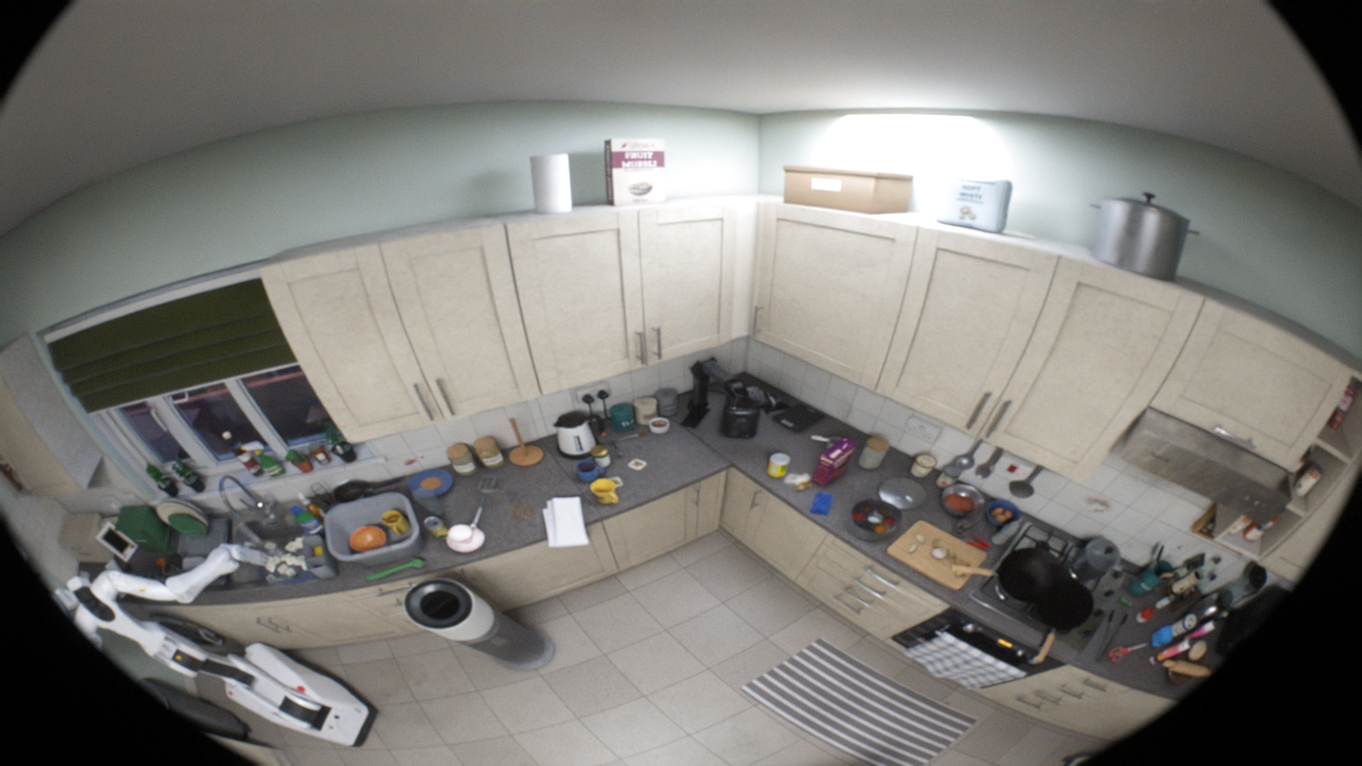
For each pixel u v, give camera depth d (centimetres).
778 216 146.7
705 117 159.8
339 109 82.6
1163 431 49.2
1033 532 102.0
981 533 109.7
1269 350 28.0
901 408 160.7
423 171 114.0
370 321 96.9
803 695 95.4
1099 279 67.2
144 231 63.4
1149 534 64.1
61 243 37.3
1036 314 83.3
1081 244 88.1
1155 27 13.9
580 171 143.3
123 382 67.2
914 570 100.3
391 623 104.6
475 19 42.6
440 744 50.4
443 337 110.6
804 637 132.3
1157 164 58.6
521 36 54.0
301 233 99.5
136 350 70.8
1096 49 28.4
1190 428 46.3
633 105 141.4
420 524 123.7
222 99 41.6
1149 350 58.7
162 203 65.0
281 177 88.5
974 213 98.4
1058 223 92.4
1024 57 43.1
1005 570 84.9
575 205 145.6
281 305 80.5
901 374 124.3
